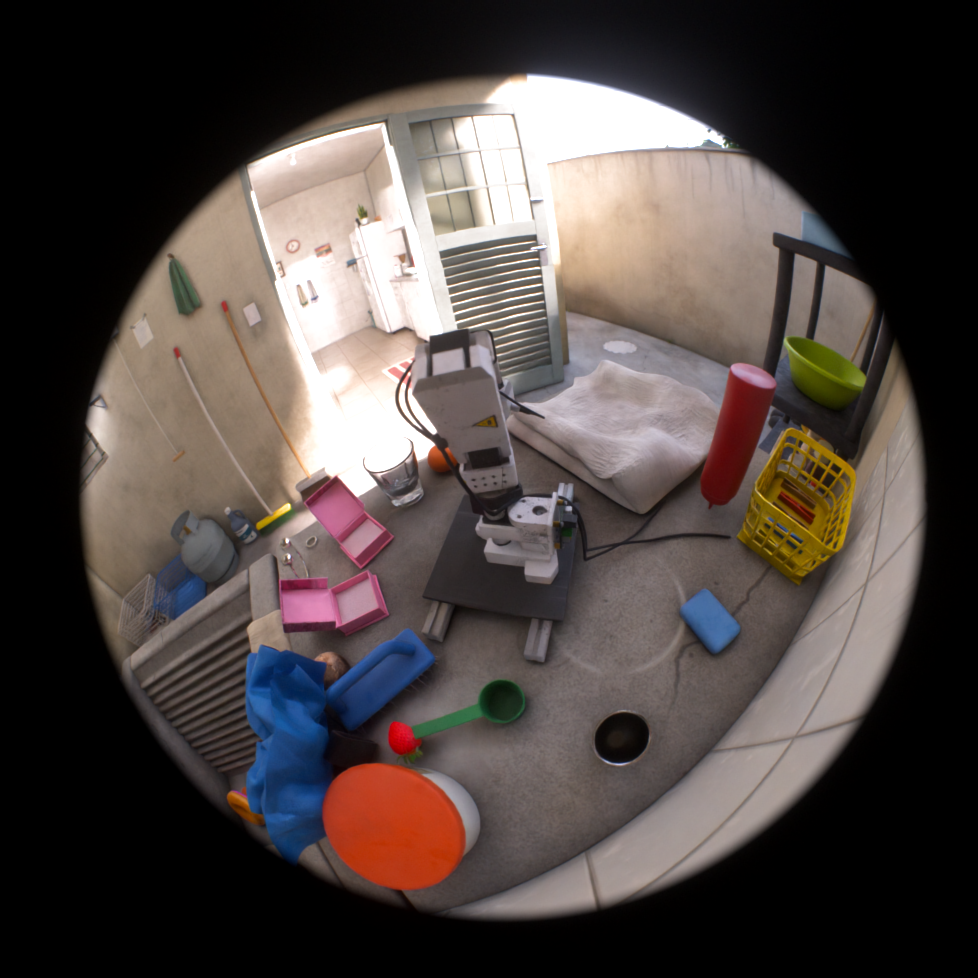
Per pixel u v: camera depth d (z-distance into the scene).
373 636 0.361
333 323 4.565
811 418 0.506
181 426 1.218
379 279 3.576
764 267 1.475
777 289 0.431
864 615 0.119
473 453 0.310
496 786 0.230
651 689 0.272
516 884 0.148
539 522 0.314
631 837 0.144
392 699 0.304
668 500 0.430
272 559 0.479
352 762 0.220
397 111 0.805
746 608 0.301
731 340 2.144
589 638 0.325
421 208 1.284
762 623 0.283
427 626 0.341
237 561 1.650
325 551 0.466
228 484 1.589
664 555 0.374
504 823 0.201
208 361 1.163
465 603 0.348
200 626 0.404
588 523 0.428
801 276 1.248
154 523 1.305
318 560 0.455
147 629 1.227
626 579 0.364
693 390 0.480
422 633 0.357
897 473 0.161
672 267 2.191
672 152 1.317
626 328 3.082
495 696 0.296
